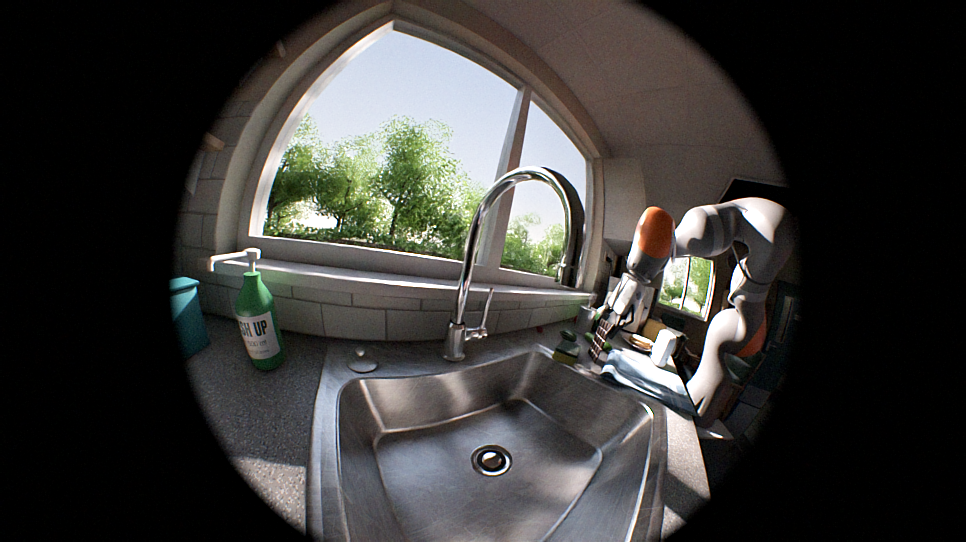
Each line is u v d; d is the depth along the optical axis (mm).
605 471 84
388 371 211
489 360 332
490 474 141
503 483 119
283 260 158
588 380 280
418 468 125
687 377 518
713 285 755
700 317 940
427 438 207
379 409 183
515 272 578
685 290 1283
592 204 904
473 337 323
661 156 600
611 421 188
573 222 135
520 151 477
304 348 142
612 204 838
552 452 192
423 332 345
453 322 303
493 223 495
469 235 286
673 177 696
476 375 305
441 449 188
